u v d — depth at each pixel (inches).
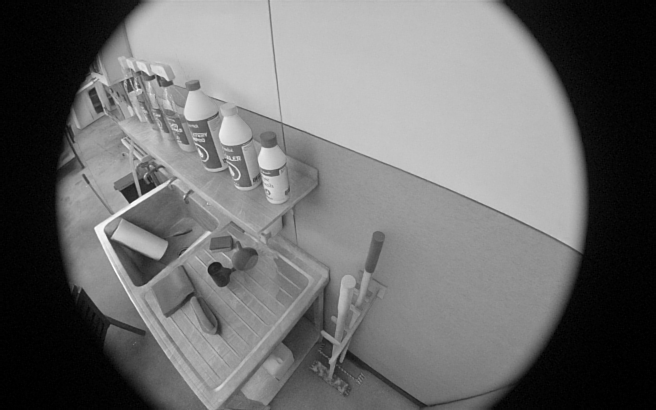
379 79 14.77
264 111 23.91
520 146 11.70
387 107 15.55
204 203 48.56
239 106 26.17
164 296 33.23
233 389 25.67
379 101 15.66
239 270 37.62
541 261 14.16
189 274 37.09
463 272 19.35
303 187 24.09
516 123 11.24
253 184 23.40
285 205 22.23
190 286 33.86
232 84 24.65
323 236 31.01
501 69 10.34
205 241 41.61
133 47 36.46
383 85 14.84
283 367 45.12
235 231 43.60
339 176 22.41
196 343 29.58
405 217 20.12
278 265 38.53
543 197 12.18
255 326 31.59
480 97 11.73
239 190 23.78
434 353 30.51
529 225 13.78
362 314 27.00
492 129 12.22
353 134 18.60
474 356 25.06
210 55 24.12
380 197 20.63
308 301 33.97
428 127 14.57
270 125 24.61
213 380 26.47
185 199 42.94
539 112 10.20
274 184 20.49
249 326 31.48
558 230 12.40
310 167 24.03
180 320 31.69
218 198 22.94
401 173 17.86
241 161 21.16
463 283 20.04
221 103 28.20
